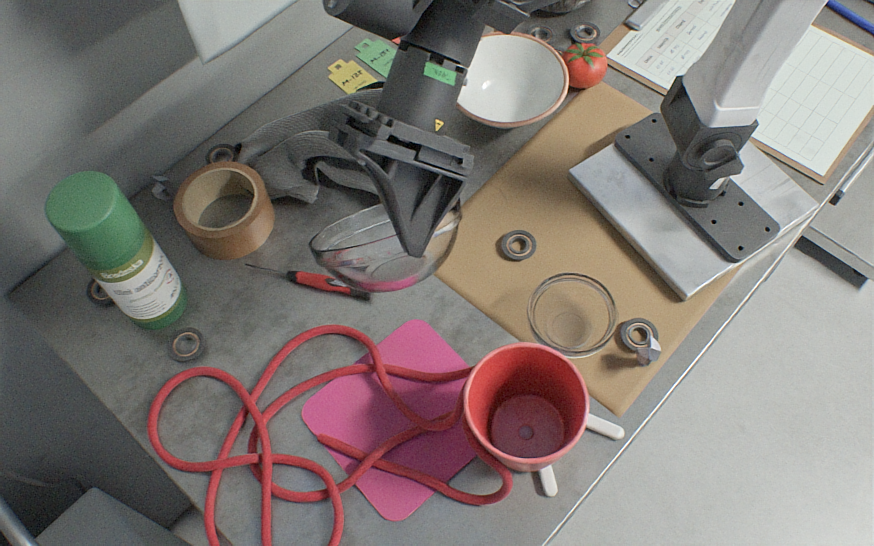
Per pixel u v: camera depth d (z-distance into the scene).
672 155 0.893
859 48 0.998
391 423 0.779
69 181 0.691
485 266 0.865
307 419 0.783
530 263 0.865
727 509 1.552
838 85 0.968
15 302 0.862
